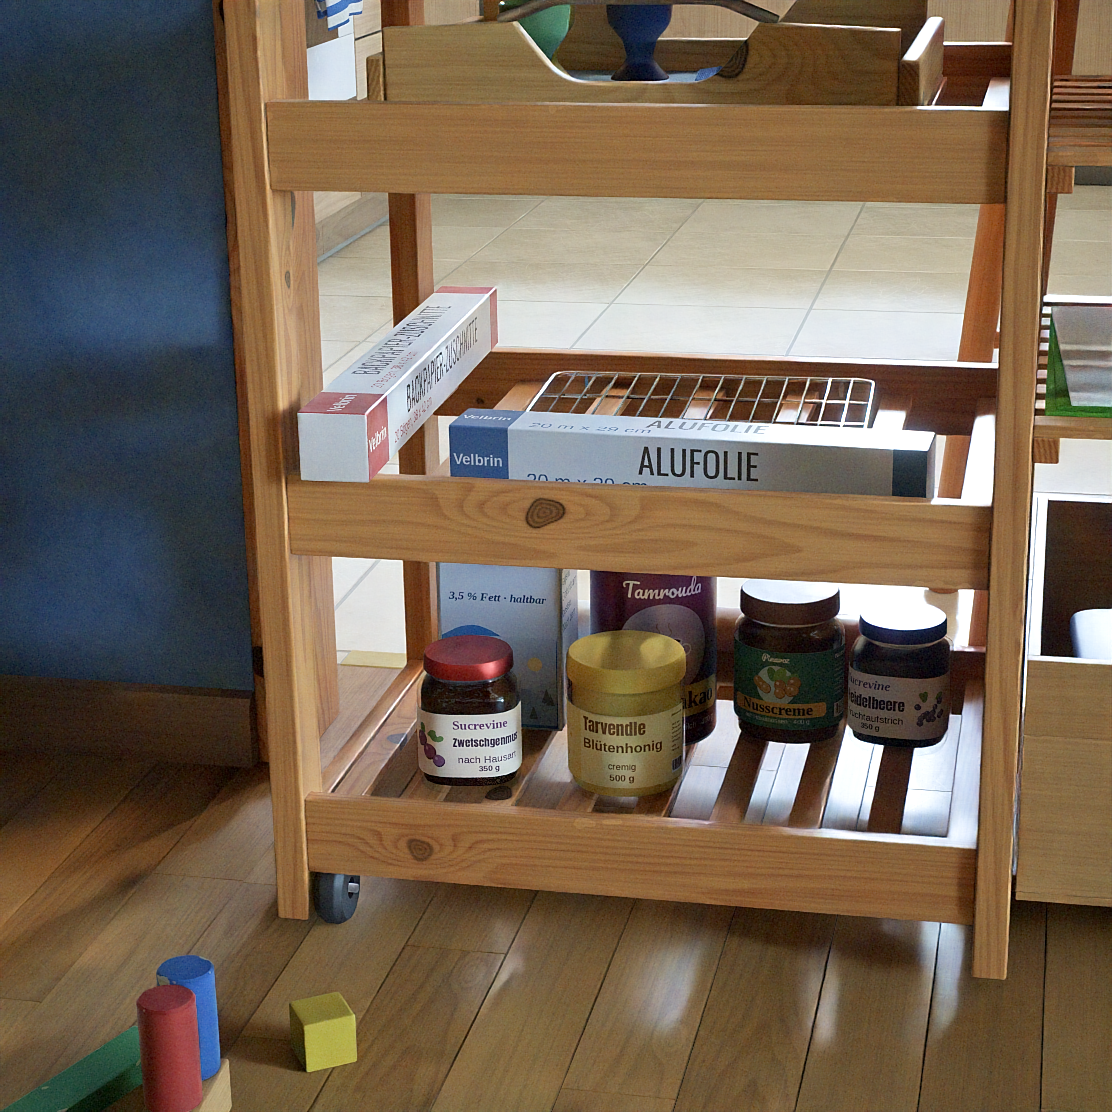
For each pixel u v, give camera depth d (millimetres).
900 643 1631
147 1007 1282
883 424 1658
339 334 3323
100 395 1789
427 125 1388
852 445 1440
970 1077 1386
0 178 1751
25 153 1740
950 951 1536
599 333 3302
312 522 1485
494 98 1425
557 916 1593
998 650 1411
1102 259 3755
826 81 1380
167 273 1746
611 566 1451
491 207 4319
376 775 1641
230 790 1804
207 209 1724
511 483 1452
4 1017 1473
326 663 1904
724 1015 1461
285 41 1727
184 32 1685
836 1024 1448
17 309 1781
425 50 1424
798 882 1492
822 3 1618
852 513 1408
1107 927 1565
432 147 1392
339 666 2057
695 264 3770
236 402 1768
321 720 1899
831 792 1782
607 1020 1457
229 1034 1449
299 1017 1402
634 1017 1460
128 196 1734
